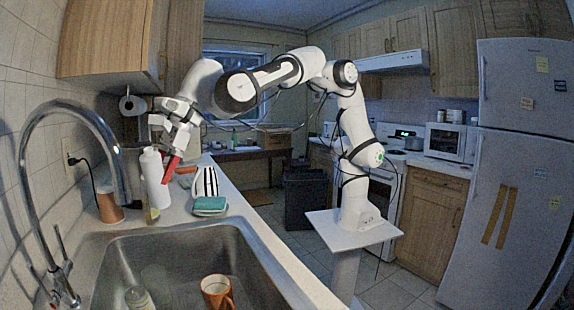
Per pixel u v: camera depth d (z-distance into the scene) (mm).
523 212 658
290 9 2627
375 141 801
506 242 721
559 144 480
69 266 253
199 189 792
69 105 209
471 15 1093
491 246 801
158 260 536
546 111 546
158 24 809
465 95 1259
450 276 1004
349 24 2644
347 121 831
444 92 1408
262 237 561
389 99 2237
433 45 1427
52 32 353
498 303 648
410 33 1593
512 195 729
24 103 270
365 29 2030
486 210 860
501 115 786
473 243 906
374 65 1850
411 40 1598
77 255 351
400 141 2058
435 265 1232
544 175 562
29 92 289
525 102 653
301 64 639
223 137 3137
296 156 3741
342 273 933
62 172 477
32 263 196
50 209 360
